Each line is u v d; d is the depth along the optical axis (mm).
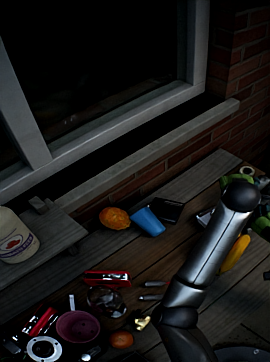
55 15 1879
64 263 1034
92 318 858
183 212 1130
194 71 996
